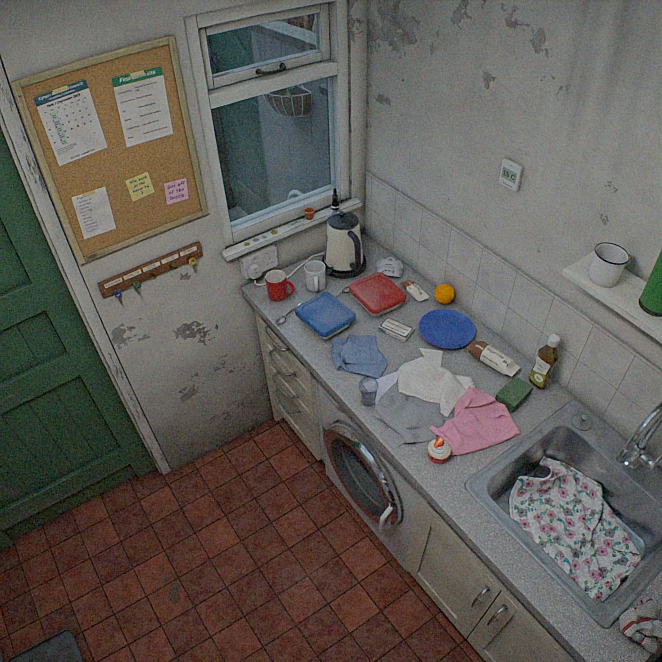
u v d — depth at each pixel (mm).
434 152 1748
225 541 2284
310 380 1995
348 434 1900
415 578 1991
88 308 1757
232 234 1953
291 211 2052
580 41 1134
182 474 2528
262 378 2522
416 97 1696
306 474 2520
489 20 1317
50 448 2095
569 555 1423
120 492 2458
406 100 1743
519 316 1738
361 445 1852
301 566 2201
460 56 1462
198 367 2228
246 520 2355
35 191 1423
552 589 1236
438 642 1953
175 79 1456
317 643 1968
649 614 1108
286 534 2304
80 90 1318
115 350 1919
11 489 2085
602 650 1116
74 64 1264
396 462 1543
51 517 2327
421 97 1677
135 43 1340
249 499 2431
